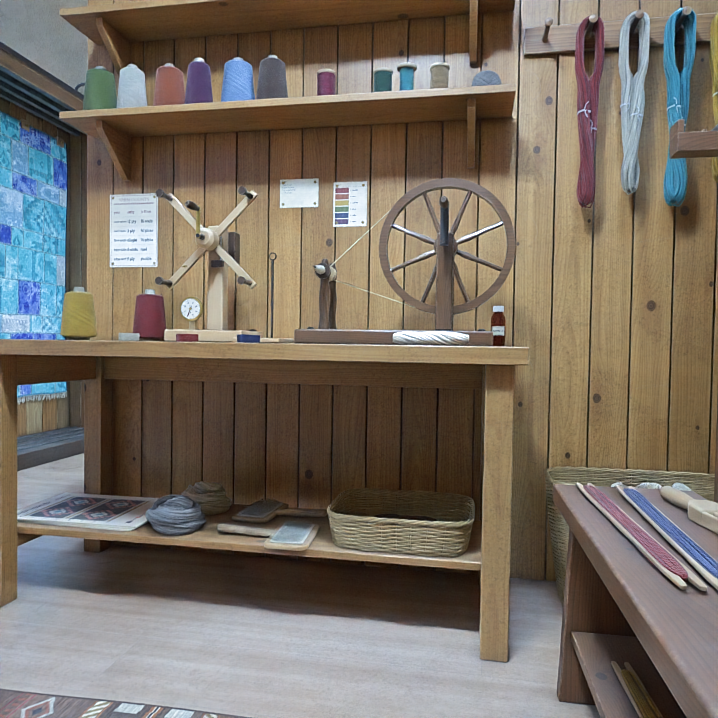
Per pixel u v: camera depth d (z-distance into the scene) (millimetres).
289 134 2026
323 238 2013
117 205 2147
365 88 1975
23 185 3949
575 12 1851
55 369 1884
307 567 1996
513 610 1695
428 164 1944
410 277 1964
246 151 2055
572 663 1254
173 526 1660
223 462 2099
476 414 1936
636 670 1100
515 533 1923
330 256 2011
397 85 1956
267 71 1890
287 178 2031
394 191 1966
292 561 2048
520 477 1916
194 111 1880
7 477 1674
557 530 1688
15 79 3526
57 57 5627
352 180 1991
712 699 516
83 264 4425
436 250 1674
